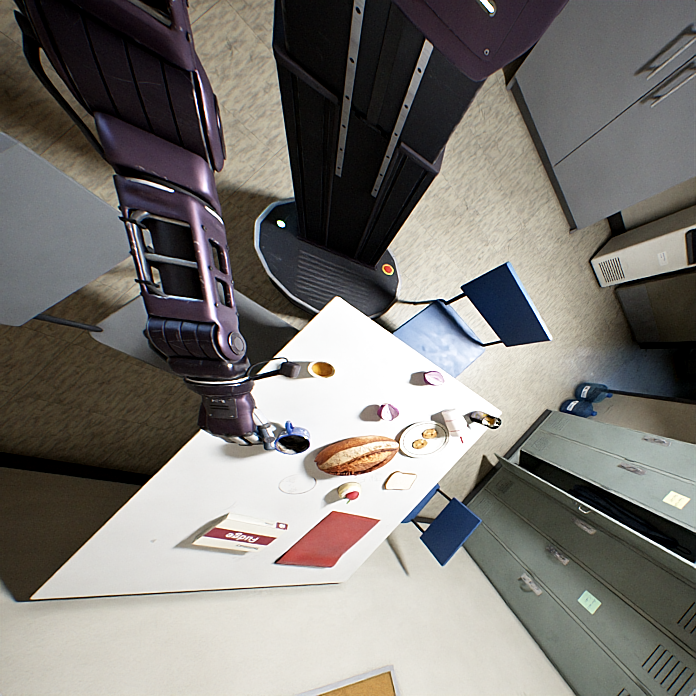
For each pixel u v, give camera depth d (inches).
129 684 21.34
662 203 61.85
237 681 24.79
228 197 35.33
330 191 23.49
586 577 54.02
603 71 38.70
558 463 75.77
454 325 43.27
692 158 42.67
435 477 42.05
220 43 30.16
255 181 35.97
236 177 34.96
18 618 21.73
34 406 34.38
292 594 36.10
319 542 35.41
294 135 18.15
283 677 26.83
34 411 34.55
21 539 26.87
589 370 98.37
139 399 39.19
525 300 32.22
